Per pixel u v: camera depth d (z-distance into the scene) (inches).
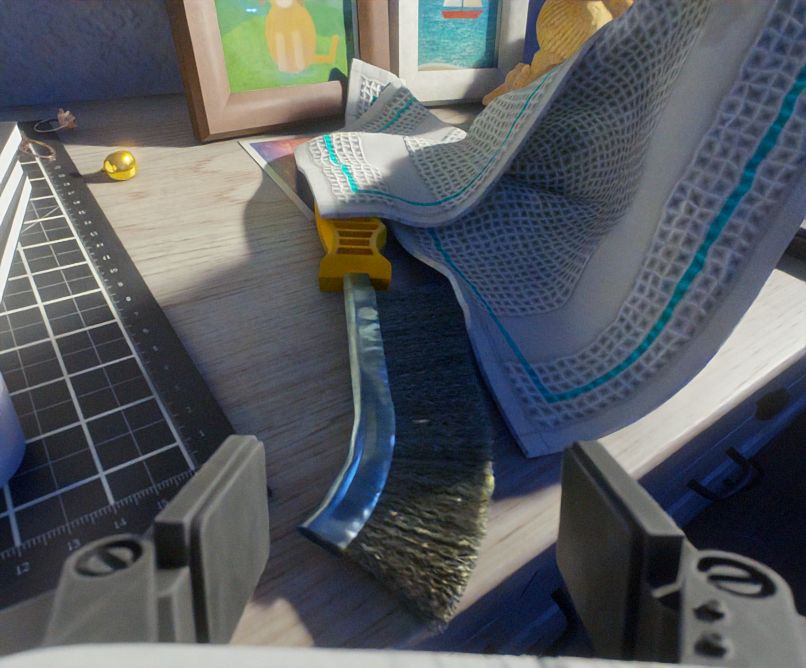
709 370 9.67
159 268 10.31
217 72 14.31
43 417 7.22
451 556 5.82
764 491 50.37
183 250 10.86
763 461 53.23
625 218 9.48
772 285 12.25
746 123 7.90
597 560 3.75
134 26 16.88
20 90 16.19
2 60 15.55
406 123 16.94
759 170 7.83
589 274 9.91
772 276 12.58
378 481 6.59
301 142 15.76
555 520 6.98
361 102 17.18
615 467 3.99
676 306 8.28
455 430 7.25
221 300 9.75
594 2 15.58
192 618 3.39
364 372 8.00
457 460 6.84
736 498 49.41
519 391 8.50
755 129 7.85
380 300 9.55
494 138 13.12
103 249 10.38
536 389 8.64
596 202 12.64
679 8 9.52
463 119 18.96
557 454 7.83
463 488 6.76
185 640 3.28
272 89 15.58
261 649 2.04
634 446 8.10
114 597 2.72
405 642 5.68
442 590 5.52
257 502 4.56
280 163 14.48
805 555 45.61
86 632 2.48
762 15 7.77
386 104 17.28
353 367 8.13
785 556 45.33
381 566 5.79
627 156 11.93
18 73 15.92
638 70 10.85
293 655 2.00
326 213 10.92
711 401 9.04
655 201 8.65
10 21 15.16
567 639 19.14
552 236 12.12
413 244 11.32
